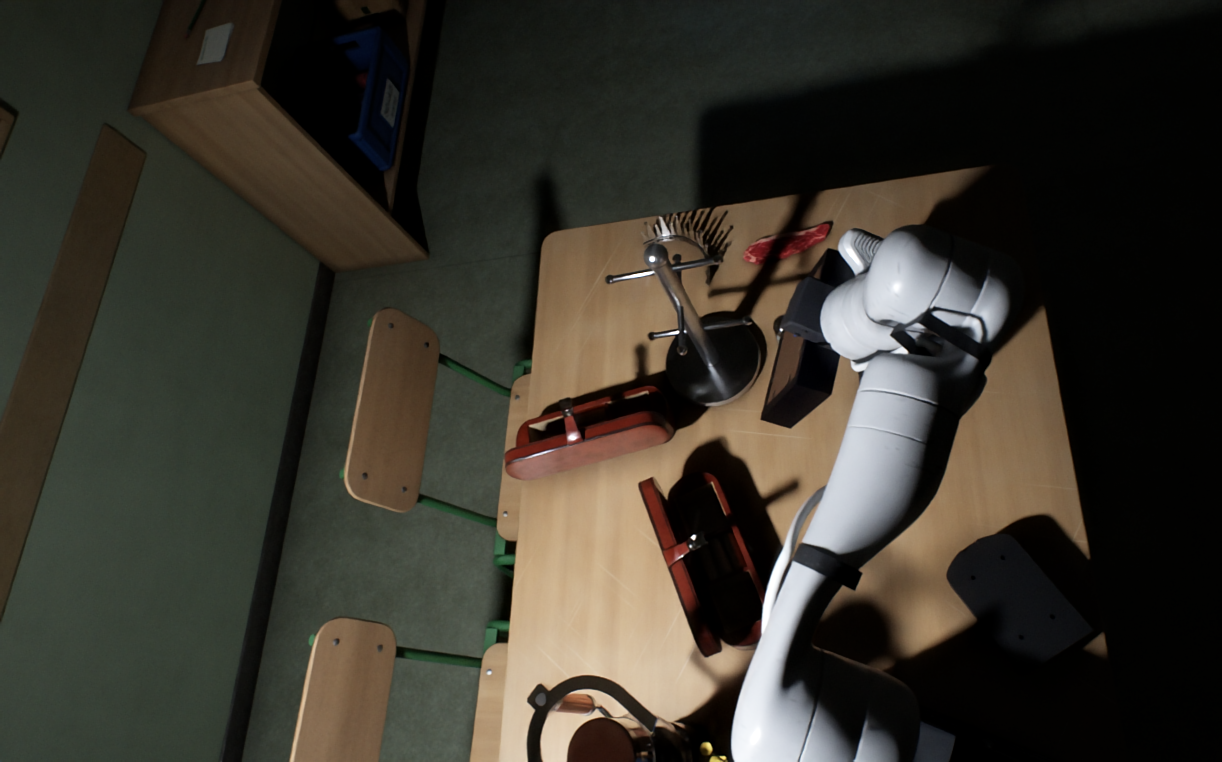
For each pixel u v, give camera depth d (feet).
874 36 7.730
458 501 7.227
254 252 7.647
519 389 5.791
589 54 8.790
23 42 5.700
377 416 4.731
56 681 5.517
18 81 5.641
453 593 6.909
